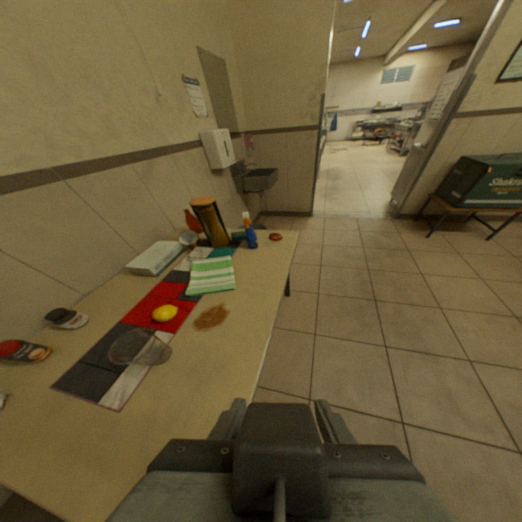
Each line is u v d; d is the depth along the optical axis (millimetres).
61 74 578
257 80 1590
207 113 1267
